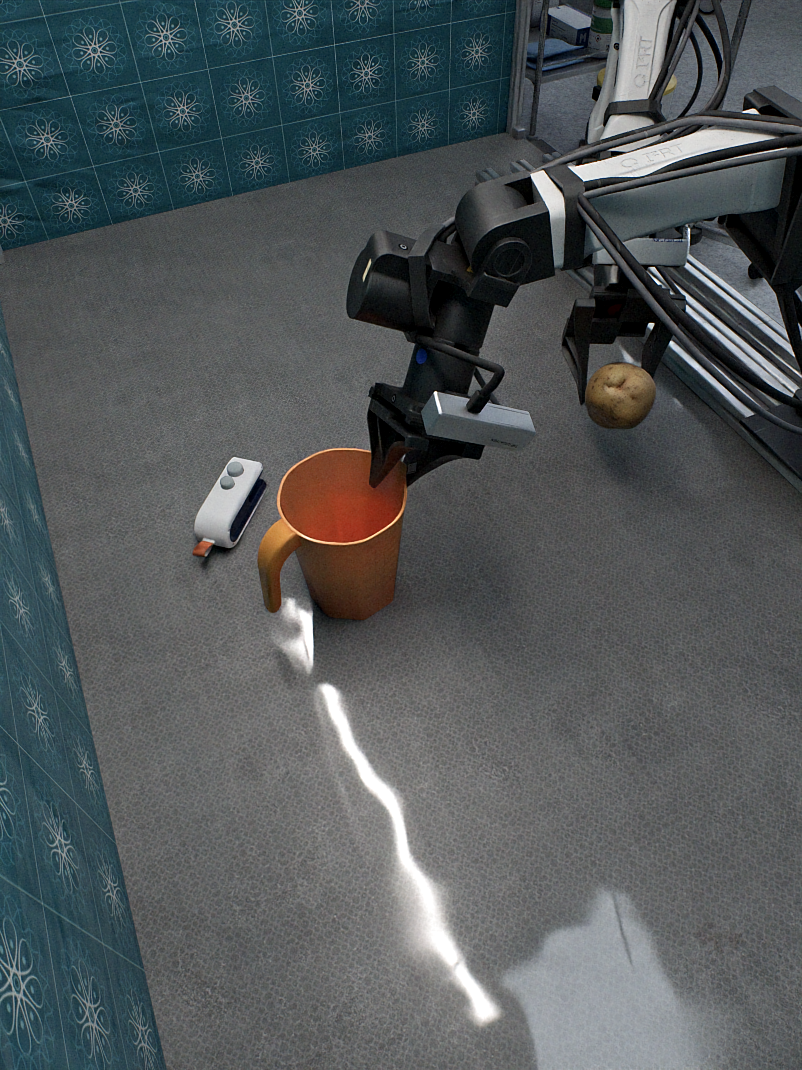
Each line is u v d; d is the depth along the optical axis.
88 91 1.154
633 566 0.835
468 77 1.388
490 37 1.352
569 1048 0.561
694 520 0.874
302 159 1.368
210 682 0.757
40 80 1.118
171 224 1.305
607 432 0.966
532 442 0.957
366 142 1.395
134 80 1.169
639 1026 0.569
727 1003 0.577
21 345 1.103
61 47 1.100
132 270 1.219
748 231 0.684
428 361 0.656
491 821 0.667
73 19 1.082
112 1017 0.483
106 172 1.246
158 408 1.011
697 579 0.822
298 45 1.231
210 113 1.249
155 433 0.982
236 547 0.863
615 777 0.689
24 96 1.124
